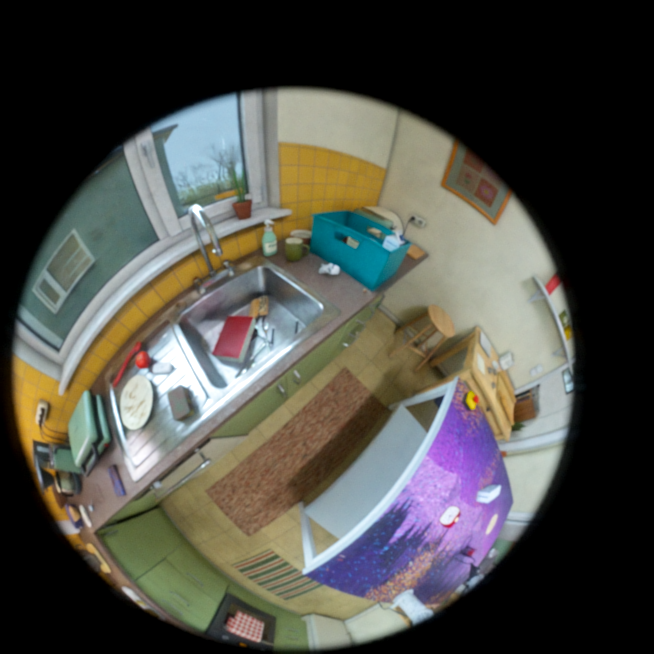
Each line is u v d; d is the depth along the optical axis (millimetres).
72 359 256
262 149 264
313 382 1390
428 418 1257
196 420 395
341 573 282
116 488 261
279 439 1210
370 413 1287
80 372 321
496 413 537
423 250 864
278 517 965
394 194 652
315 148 282
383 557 298
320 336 498
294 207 586
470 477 384
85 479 222
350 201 708
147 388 416
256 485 1067
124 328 455
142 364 413
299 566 752
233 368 637
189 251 437
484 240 347
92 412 289
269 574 694
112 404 389
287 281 598
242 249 639
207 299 577
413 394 1332
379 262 471
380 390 1367
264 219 526
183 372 452
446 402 565
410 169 358
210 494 1008
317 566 308
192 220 308
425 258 849
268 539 878
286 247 592
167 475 452
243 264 640
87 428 238
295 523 949
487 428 468
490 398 571
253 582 628
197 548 754
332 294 569
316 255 675
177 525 834
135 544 299
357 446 1192
